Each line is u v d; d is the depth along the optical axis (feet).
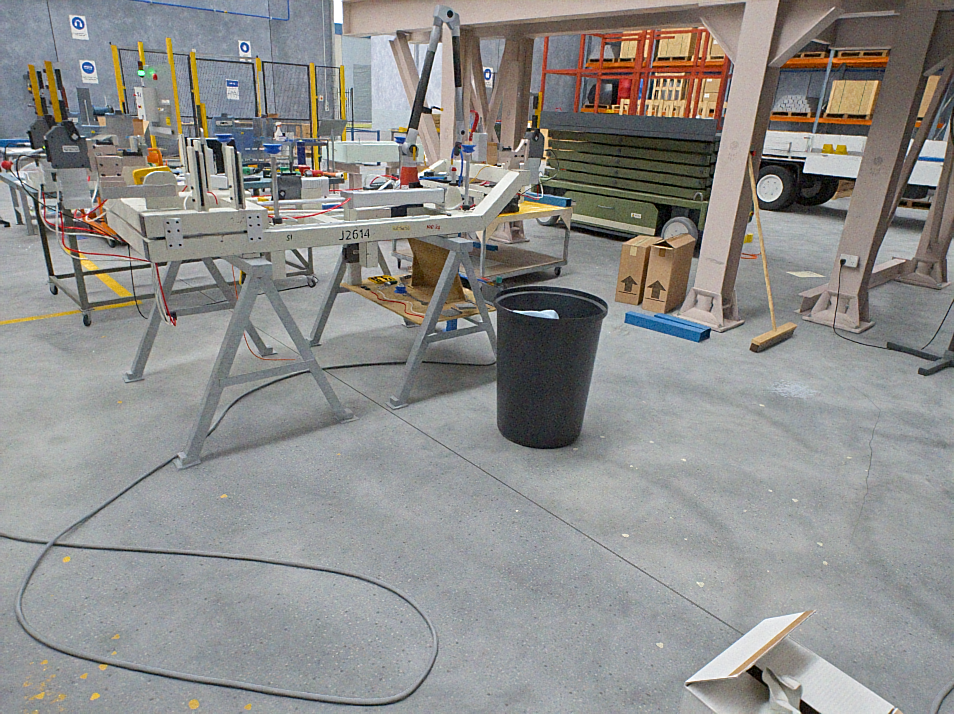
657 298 15.721
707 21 13.730
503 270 17.107
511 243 23.077
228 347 8.184
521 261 18.218
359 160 32.483
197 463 8.379
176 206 7.924
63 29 42.977
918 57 13.122
